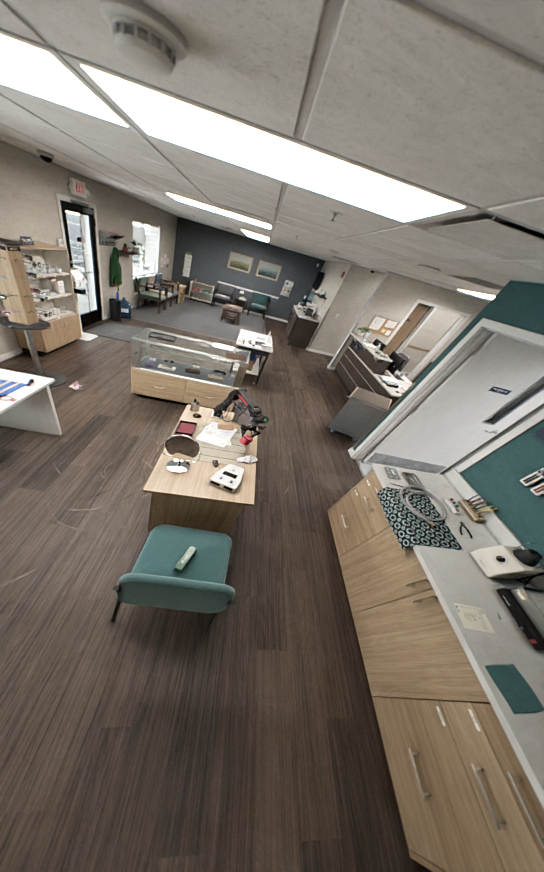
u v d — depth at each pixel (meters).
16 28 0.621
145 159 1.588
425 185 0.819
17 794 1.005
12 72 0.889
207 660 1.456
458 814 0.948
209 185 1.811
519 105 0.425
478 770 0.916
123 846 0.972
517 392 2.556
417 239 1.595
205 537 1.608
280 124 0.706
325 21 0.385
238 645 1.543
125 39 0.476
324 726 1.354
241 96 0.629
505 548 1.362
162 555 1.455
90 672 1.312
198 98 0.696
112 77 0.725
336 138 0.694
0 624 1.375
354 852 1.077
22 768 1.052
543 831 0.761
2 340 3.273
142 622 1.524
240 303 9.450
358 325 5.611
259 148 0.919
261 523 2.279
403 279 4.967
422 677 1.207
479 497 1.767
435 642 1.199
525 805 0.785
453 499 1.758
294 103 0.595
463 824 0.927
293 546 2.169
